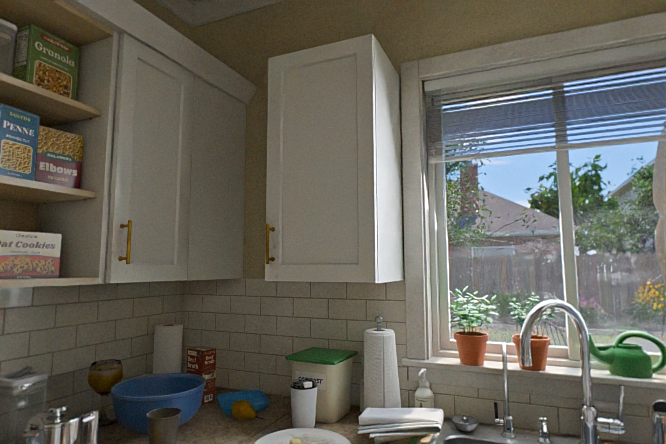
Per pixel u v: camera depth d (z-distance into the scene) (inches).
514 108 55.87
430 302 58.75
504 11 56.72
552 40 53.33
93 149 48.77
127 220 49.07
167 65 56.01
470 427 49.22
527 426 50.41
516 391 51.06
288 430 48.35
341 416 54.41
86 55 51.06
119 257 47.71
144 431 47.94
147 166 52.55
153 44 53.28
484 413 52.47
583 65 52.50
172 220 56.00
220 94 66.26
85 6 44.88
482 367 52.14
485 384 52.54
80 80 51.04
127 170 49.39
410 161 59.28
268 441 45.50
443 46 59.66
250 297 68.14
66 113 47.82
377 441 46.21
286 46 70.63
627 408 46.63
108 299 60.28
